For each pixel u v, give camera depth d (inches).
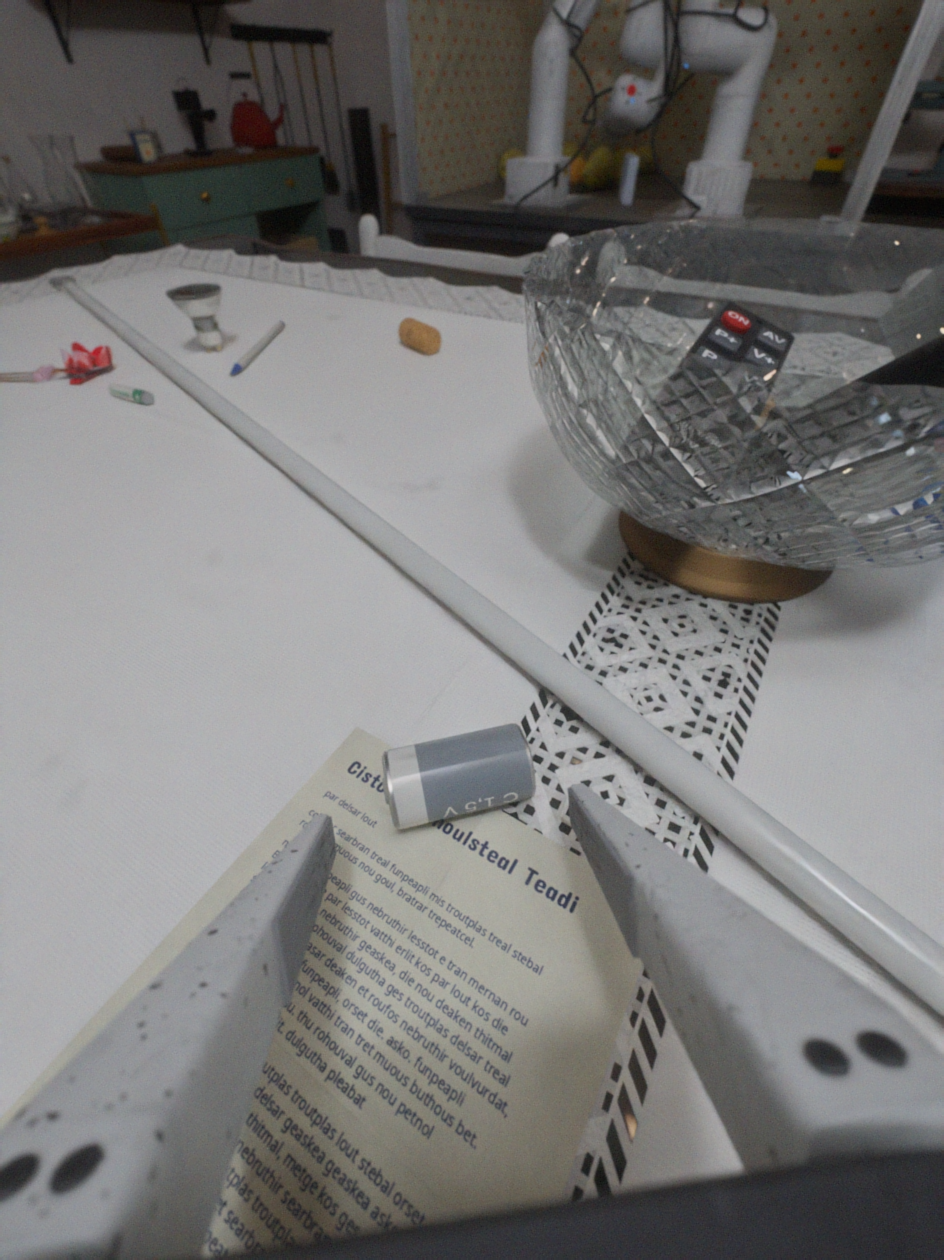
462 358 19.76
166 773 7.93
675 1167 4.97
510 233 50.52
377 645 9.68
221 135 84.28
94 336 22.32
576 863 6.90
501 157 61.87
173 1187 2.41
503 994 5.92
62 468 14.47
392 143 102.50
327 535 12.09
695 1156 5.02
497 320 22.86
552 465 14.12
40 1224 2.02
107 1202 2.08
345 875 6.84
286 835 7.22
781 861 6.31
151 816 7.47
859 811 7.34
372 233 35.91
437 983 6.00
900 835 7.10
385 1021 5.77
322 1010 5.84
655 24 41.39
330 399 17.37
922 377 6.70
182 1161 2.50
